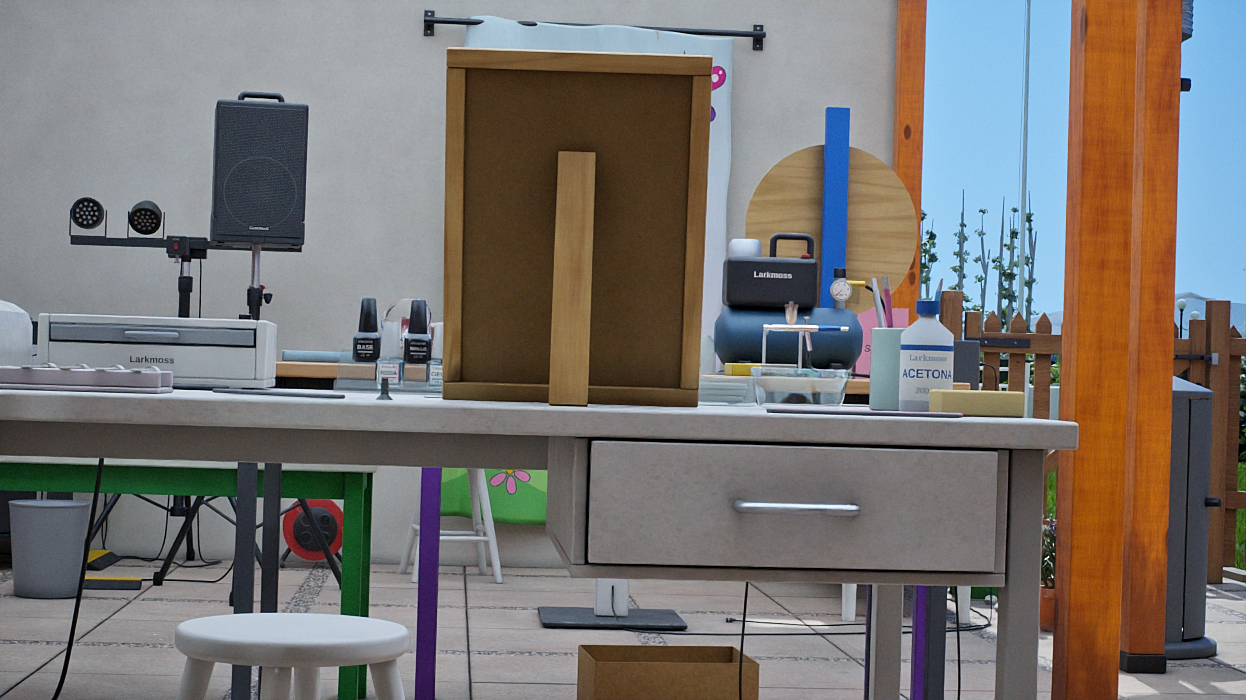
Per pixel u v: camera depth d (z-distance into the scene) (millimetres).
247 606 3595
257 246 6946
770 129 8273
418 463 2407
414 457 2407
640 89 1934
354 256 8137
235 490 4343
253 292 6931
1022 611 1878
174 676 5093
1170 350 5685
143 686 4922
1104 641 3826
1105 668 3826
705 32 8172
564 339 1890
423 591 4362
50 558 6596
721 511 1832
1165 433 5682
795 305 3842
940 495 1848
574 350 1887
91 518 2475
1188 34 6140
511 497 8083
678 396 2000
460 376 1996
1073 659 3821
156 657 5409
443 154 8168
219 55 8099
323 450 2399
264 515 4113
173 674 5130
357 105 8141
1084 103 3830
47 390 1845
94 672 5116
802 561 1837
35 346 7392
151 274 8073
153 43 8078
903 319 4886
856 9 8304
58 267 8044
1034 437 1855
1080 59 3856
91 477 4319
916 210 8187
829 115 4493
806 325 3852
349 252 8136
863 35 8305
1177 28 5691
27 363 2331
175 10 8085
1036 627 1879
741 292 4086
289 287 8116
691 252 1967
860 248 4541
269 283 8110
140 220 7580
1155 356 5681
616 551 1824
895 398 2142
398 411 1809
